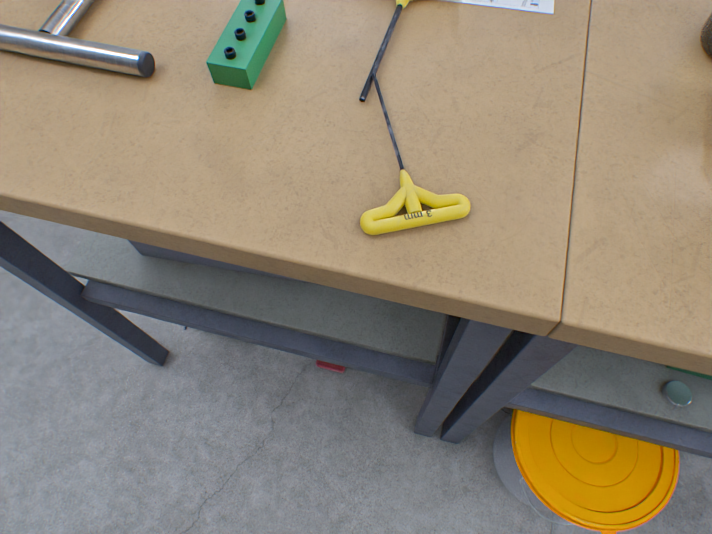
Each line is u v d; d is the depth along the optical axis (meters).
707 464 1.101
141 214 0.385
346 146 0.411
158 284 0.843
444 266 0.363
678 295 0.351
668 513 1.059
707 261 0.363
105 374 1.201
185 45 0.466
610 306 0.348
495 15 0.480
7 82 0.448
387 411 1.158
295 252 0.369
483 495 1.078
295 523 1.058
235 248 0.373
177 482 1.095
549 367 0.520
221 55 0.426
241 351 1.223
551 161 0.403
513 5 0.485
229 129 0.421
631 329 0.341
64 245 1.358
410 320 0.810
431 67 0.450
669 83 0.439
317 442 1.129
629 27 0.471
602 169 0.399
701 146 0.408
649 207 0.383
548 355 0.490
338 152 0.409
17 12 0.489
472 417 0.831
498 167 0.401
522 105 0.429
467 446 1.122
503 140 0.413
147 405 1.168
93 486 1.093
